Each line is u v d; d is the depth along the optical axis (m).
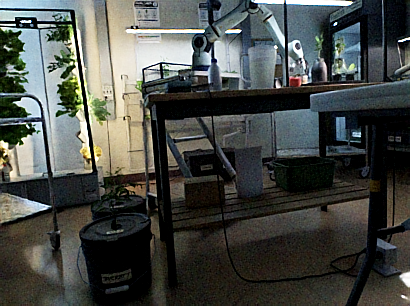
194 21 3.485
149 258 1.274
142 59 3.362
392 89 0.540
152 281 1.312
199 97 1.192
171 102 1.201
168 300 1.167
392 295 1.098
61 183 2.563
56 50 3.120
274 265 1.371
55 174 2.667
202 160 3.073
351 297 0.787
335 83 1.451
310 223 1.836
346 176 2.973
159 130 1.189
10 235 2.015
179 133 3.546
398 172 2.980
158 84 2.081
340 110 0.686
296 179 1.666
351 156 3.649
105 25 3.187
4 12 2.966
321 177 1.704
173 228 1.269
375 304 1.056
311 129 4.032
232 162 3.168
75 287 1.310
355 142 3.517
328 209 2.061
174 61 3.460
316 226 1.783
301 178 1.673
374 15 3.271
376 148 0.729
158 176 1.708
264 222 1.909
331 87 1.354
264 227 1.827
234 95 1.231
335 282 1.205
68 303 1.196
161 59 3.295
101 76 3.218
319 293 1.141
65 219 2.270
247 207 1.474
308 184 1.691
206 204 1.529
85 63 3.205
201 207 1.529
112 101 3.270
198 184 1.512
